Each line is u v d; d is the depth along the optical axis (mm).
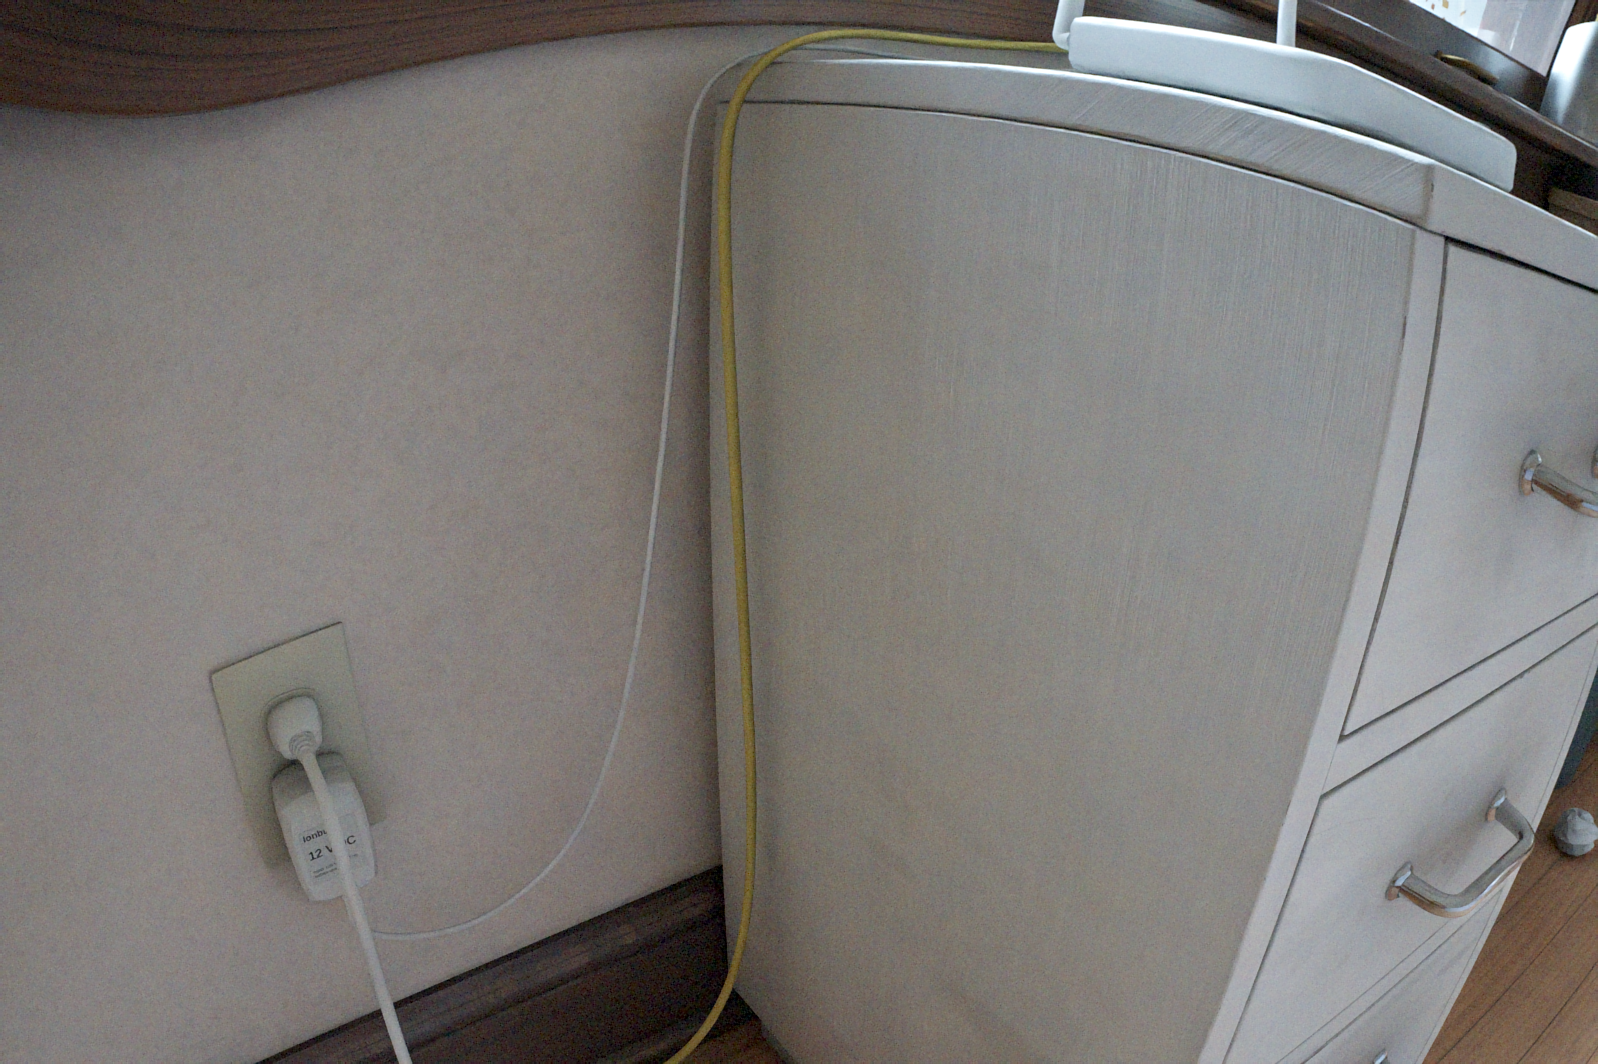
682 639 605
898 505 418
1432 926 508
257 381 379
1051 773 403
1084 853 404
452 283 412
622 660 588
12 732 372
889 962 555
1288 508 278
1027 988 465
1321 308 241
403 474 454
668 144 427
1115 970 413
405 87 327
